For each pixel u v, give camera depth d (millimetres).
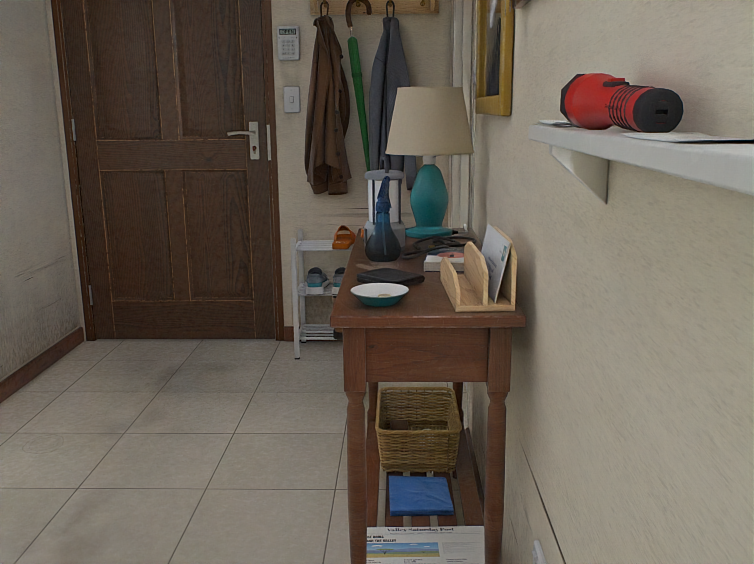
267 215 3601
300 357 3490
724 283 542
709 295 568
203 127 3515
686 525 615
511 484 1576
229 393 3057
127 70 3463
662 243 669
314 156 3333
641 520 730
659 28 675
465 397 2992
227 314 3723
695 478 596
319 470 2401
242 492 2268
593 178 839
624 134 542
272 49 3416
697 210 591
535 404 1296
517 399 1493
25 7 3213
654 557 693
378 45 3403
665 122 573
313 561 1920
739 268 518
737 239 521
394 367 1342
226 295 3711
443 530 1676
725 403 541
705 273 576
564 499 1070
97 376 3266
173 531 2062
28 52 3238
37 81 3318
